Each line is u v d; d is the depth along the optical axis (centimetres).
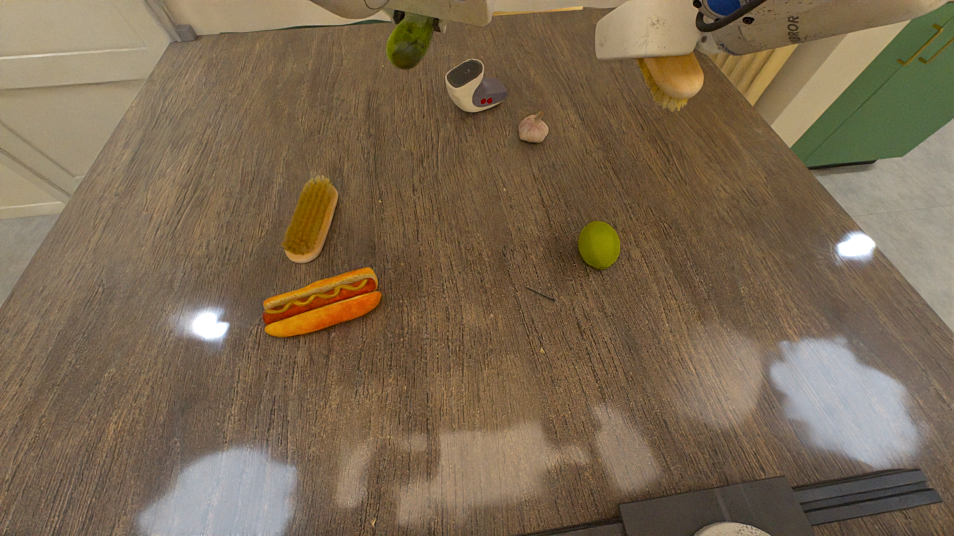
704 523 33.6
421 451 40.0
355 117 71.9
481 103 70.1
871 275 52.2
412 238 55.8
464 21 41.2
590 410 42.3
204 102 74.6
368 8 24.6
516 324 48.1
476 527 36.3
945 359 45.6
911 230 168.3
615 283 51.5
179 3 84.8
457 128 70.1
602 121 71.2
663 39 32.0
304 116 72.1
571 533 33.7
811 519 34.2
